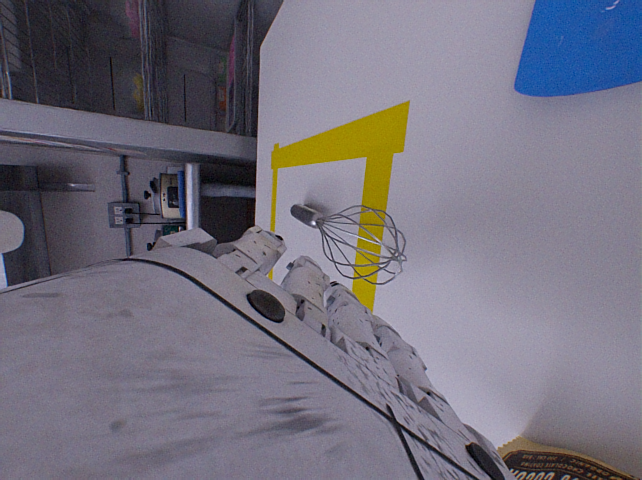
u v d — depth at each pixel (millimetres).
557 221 114
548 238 117
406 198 195
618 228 97
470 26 148
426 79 177
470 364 151
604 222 101
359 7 246
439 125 168
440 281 169
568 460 98
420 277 184
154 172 1253
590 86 98
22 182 1039
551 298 116
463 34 152
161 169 1263
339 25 280
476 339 148
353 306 87
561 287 113
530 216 123
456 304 159
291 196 429
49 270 1149
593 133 103
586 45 98
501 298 135
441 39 165
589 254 105
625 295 96
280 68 472
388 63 211
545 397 119
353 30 256
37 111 561
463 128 153
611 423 100
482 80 142
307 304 60
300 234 395
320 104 325
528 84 115
